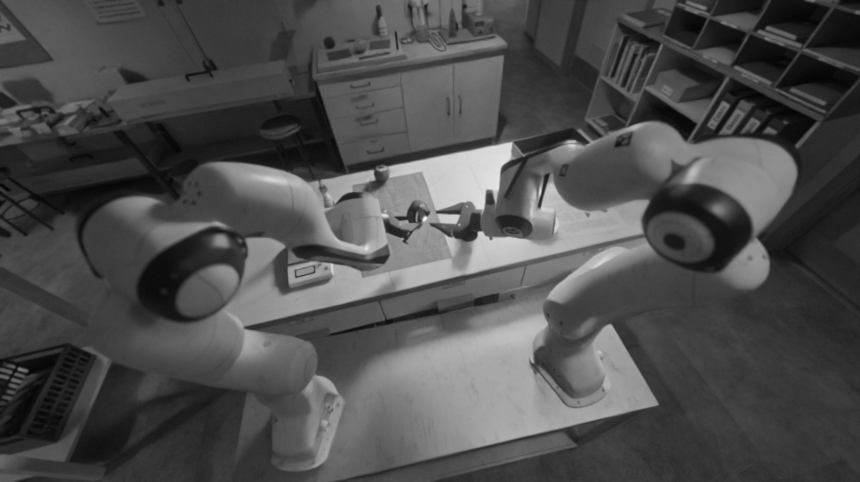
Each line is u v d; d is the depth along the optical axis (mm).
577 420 821
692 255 364
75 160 2642
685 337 1718
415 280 1001
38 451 1410
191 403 1670
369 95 2357
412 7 2456
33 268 2360
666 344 1701
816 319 1732
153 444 1558
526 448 1322
